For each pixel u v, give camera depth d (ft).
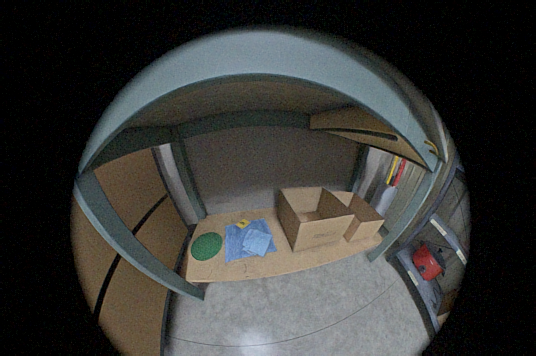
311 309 1.522
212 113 1.064
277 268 1.519
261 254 1.687
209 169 1.911
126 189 0.715
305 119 1.392
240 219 2.341
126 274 0.601
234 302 1.632
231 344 1.062
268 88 0.565
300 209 2.419
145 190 1.089
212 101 0.673
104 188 0.364
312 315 1.438
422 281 0.919
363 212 2.117
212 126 1.255
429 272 0.802
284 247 1.799
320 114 1.039
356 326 1.118
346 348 0.865
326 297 1.654
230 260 1.599
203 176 1.973
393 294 1.320
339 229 1.583
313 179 2.477
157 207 1.395
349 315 1.311
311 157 2.096
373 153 2.046
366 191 2.983
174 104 0.443
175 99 0.377
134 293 0.621
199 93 0.441
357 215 2.326
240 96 0.692
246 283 1.925
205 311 1.431
